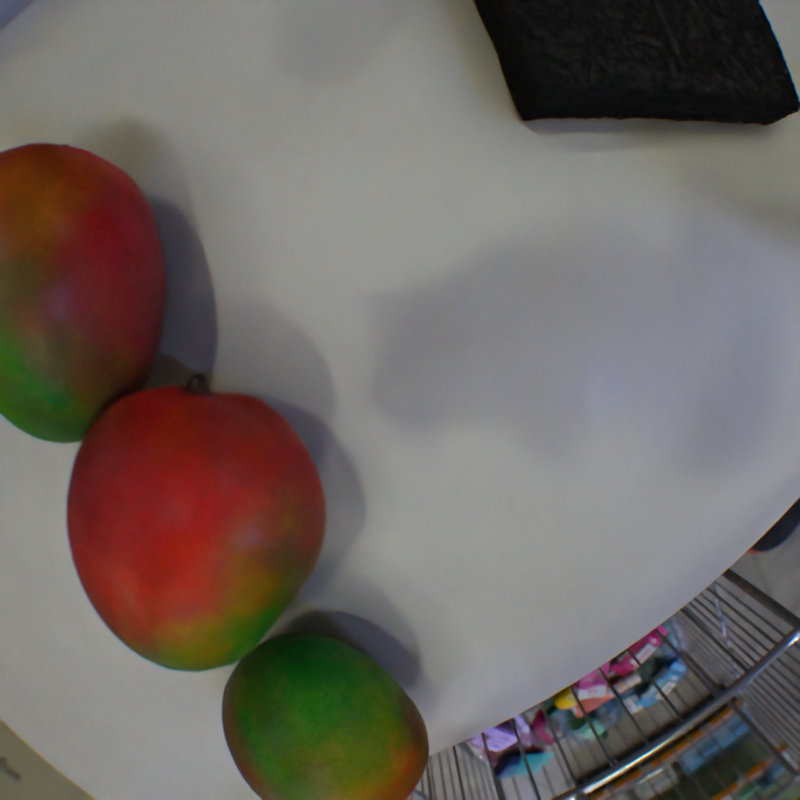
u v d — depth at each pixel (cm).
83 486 9.6
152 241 12.3
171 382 16.9
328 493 18.3
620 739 125.6
